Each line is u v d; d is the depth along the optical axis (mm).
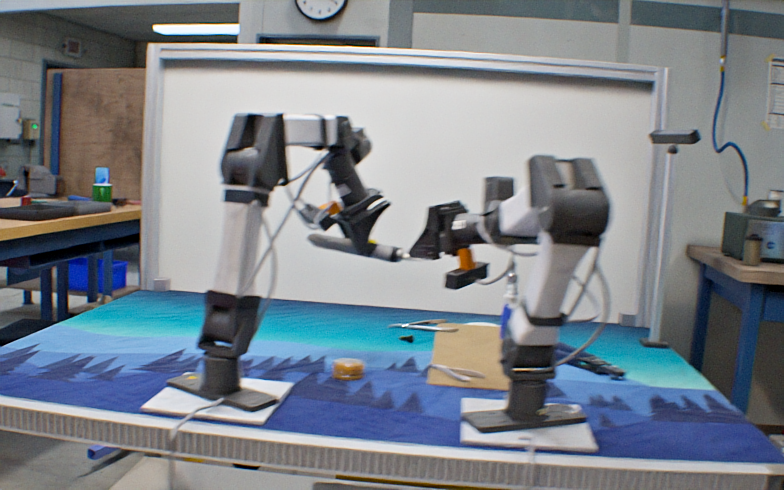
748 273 2109
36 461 2532
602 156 1972
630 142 1960
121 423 1082
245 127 1218
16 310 4838
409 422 1167
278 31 5485
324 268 2078
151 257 2078
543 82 1961
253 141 1241
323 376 1386
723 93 2706
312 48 1963
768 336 2792
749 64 2676
